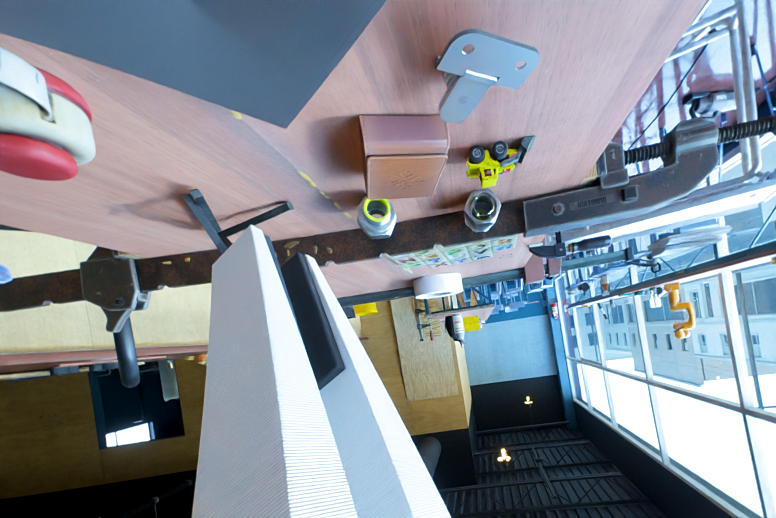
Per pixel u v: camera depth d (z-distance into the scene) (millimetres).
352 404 60
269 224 517
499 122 349
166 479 7394
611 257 1186
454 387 6901
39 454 7574
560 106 342
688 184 526
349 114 307
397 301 6845
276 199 442
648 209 536
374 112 308
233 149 336
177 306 2948
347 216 518
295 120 306
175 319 2910
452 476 6957
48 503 7574
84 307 2316
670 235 2846
